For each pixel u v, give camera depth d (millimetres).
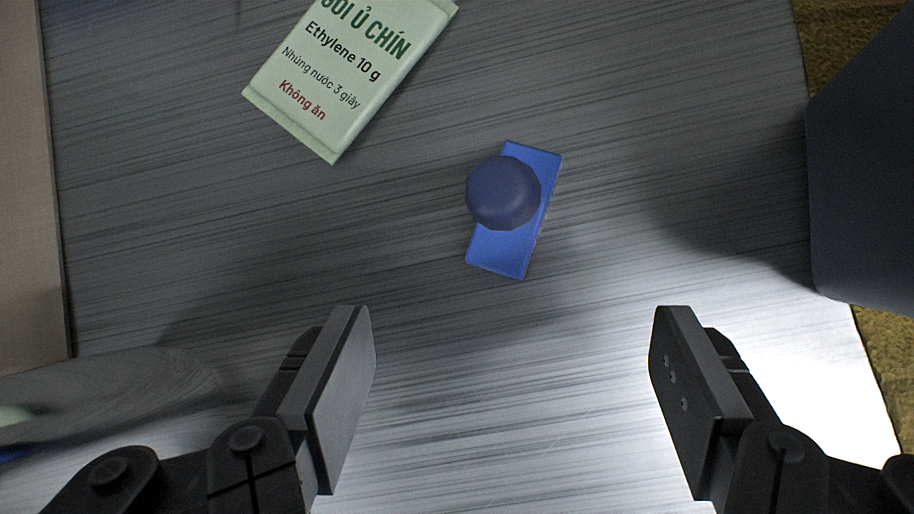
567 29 232
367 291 234
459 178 233
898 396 198
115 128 262
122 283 253
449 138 235
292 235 243
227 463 78
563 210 225
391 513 224
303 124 234
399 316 231
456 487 220
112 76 266
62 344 252
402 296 232
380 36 235
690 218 217
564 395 217
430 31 233
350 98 233
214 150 253
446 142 236
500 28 237
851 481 79
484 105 234
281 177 246
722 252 213
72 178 263
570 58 231
